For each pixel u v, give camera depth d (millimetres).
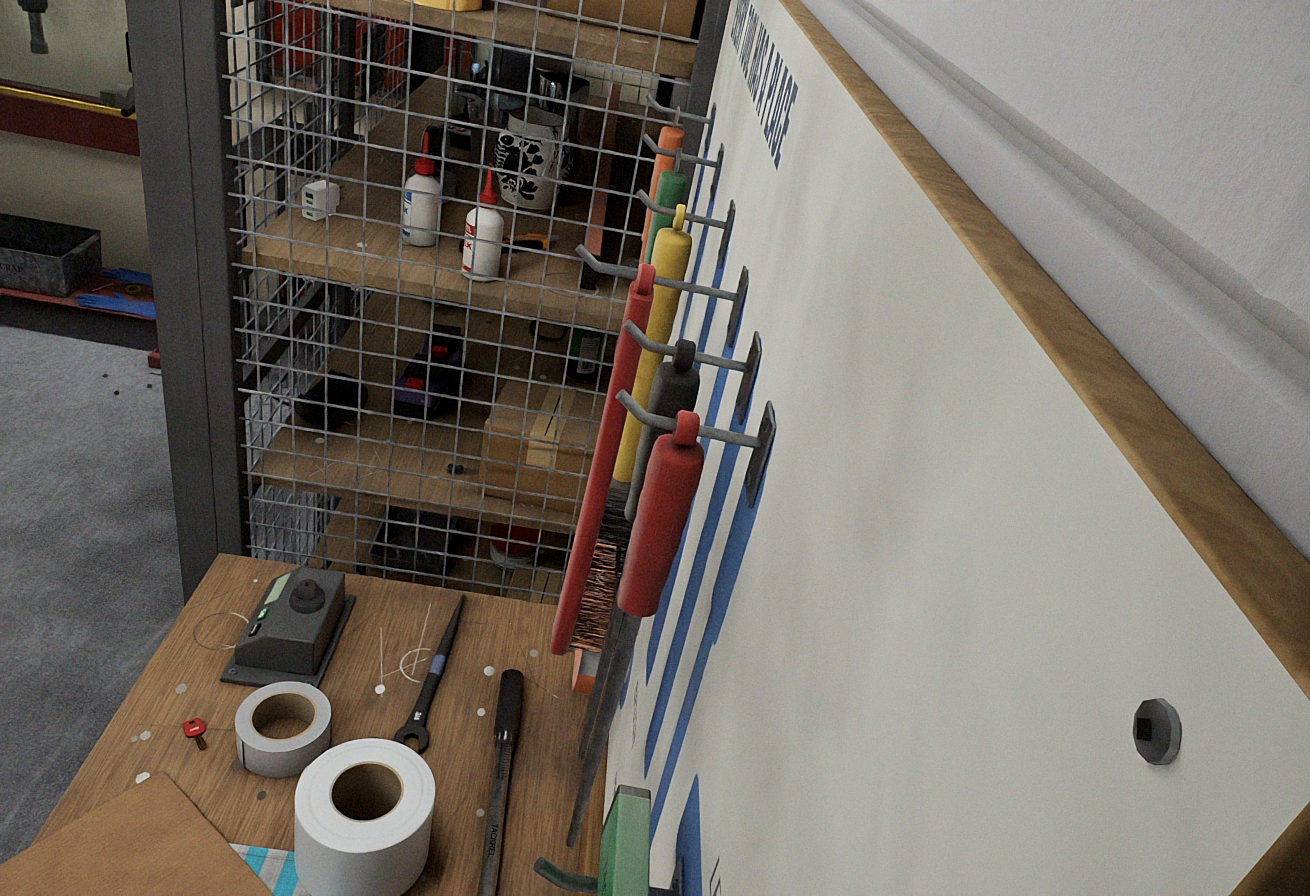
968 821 196
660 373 527
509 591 1862
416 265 1395
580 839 1187
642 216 1774
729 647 467
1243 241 172
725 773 429
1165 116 204
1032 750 176
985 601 205
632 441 823
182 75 1162
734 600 474
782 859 320
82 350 3589
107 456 3092
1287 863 118
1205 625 136
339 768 1088
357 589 1490
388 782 1114
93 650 2430
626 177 1964
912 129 365
